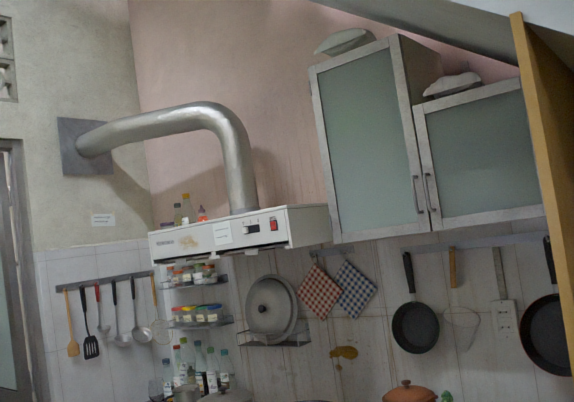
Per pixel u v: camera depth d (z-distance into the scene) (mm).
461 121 1420
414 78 1559
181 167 2647
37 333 2241
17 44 2340
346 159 1649
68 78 2522
